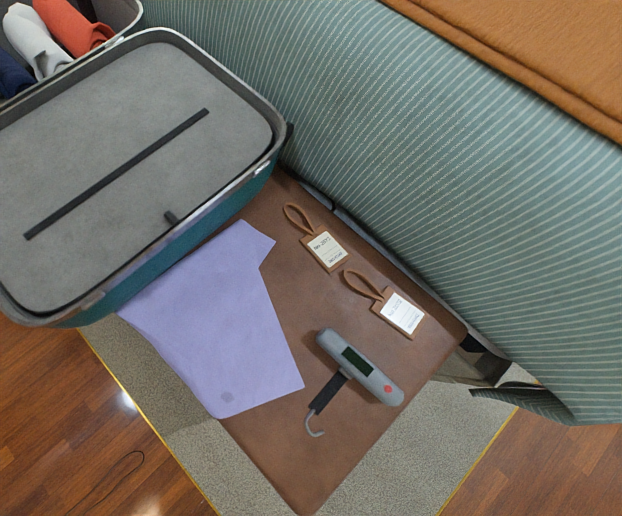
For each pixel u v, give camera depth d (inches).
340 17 11.16
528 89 9.85
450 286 13.71
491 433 28.57
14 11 15.51
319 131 13.70
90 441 28.45
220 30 14.49
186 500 26.94
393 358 13.37
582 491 27.09
